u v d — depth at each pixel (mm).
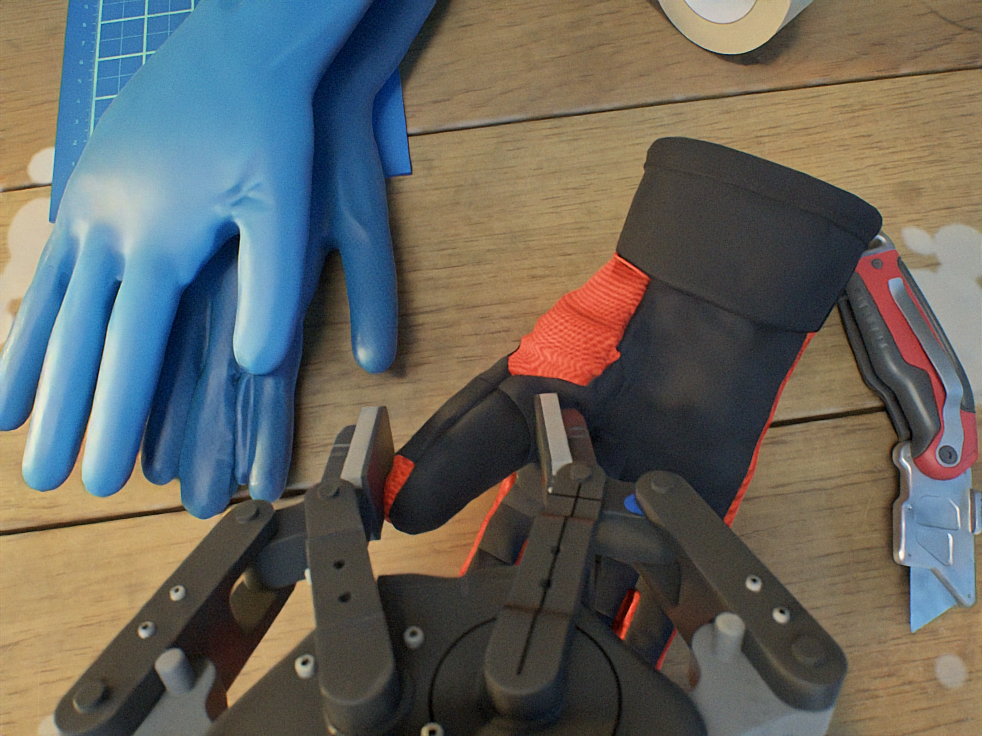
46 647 243
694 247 198
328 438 265
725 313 196
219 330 259
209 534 140
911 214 292
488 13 330
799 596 245
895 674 236
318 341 278
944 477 239
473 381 197
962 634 239
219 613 128
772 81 315
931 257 286
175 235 241
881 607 243
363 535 129
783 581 246
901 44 321
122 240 245
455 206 297
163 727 108
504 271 286
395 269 266
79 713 103
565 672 105
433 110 313
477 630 114
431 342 277
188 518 257
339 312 282
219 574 129
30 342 244
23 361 243
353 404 269
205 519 257
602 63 320
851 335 267
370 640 103
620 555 150
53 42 330
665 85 315
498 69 320
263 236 236
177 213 239
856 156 302
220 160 235
